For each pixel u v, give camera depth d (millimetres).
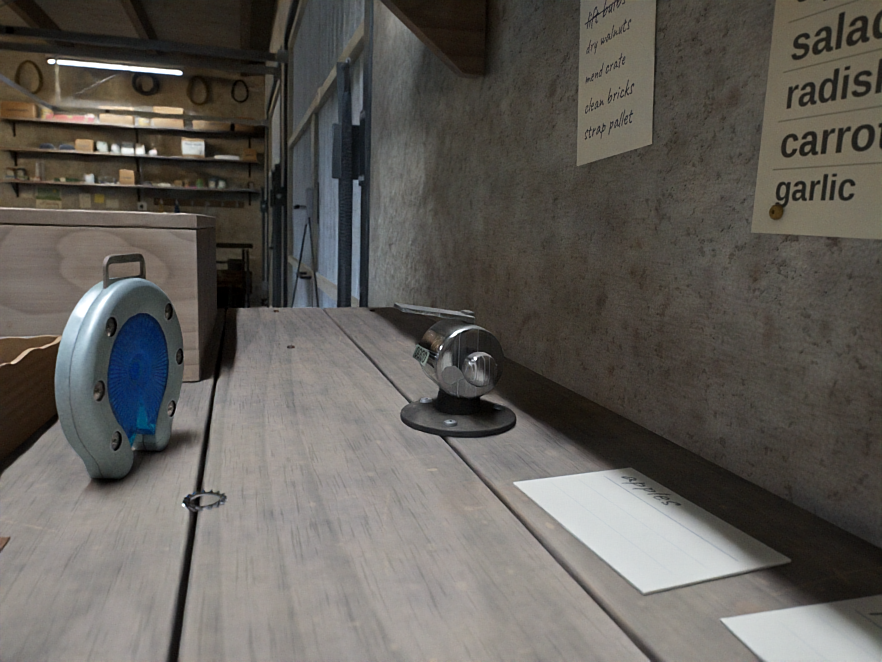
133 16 5008
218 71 6933
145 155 6613
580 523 281
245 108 7072
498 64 706
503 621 211
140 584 225
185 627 204
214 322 797
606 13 494
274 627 204
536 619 213
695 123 402
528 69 633
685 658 195
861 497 295
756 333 356
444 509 295
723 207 379
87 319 290
